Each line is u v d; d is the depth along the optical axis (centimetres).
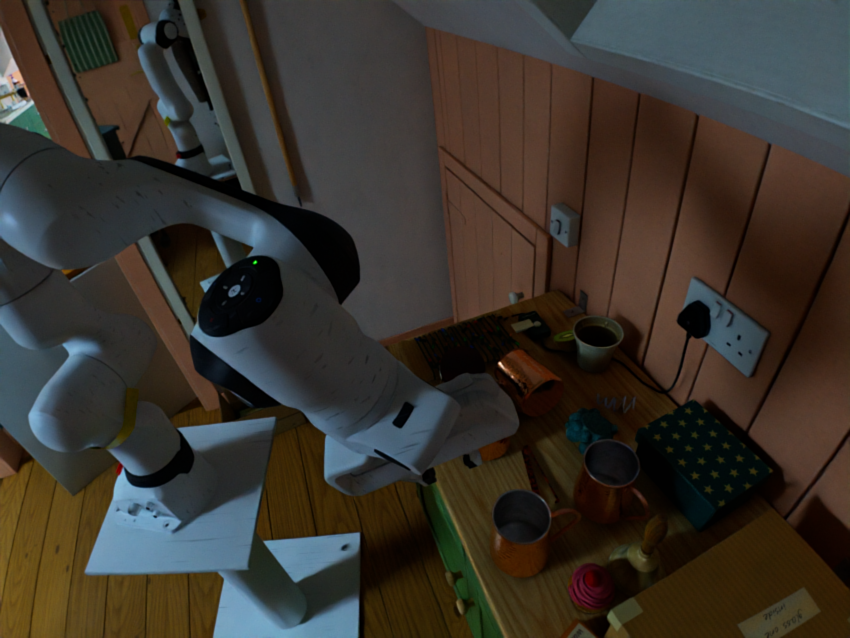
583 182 94.6
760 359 64.9
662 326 84.7
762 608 48.9
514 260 134.4
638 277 87.1
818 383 56.3
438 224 190.7
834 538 58.1
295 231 42.1
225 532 86.8
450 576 97.8
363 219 178.9
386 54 147.8
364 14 138.9
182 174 43.9
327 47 141.2
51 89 121.5
